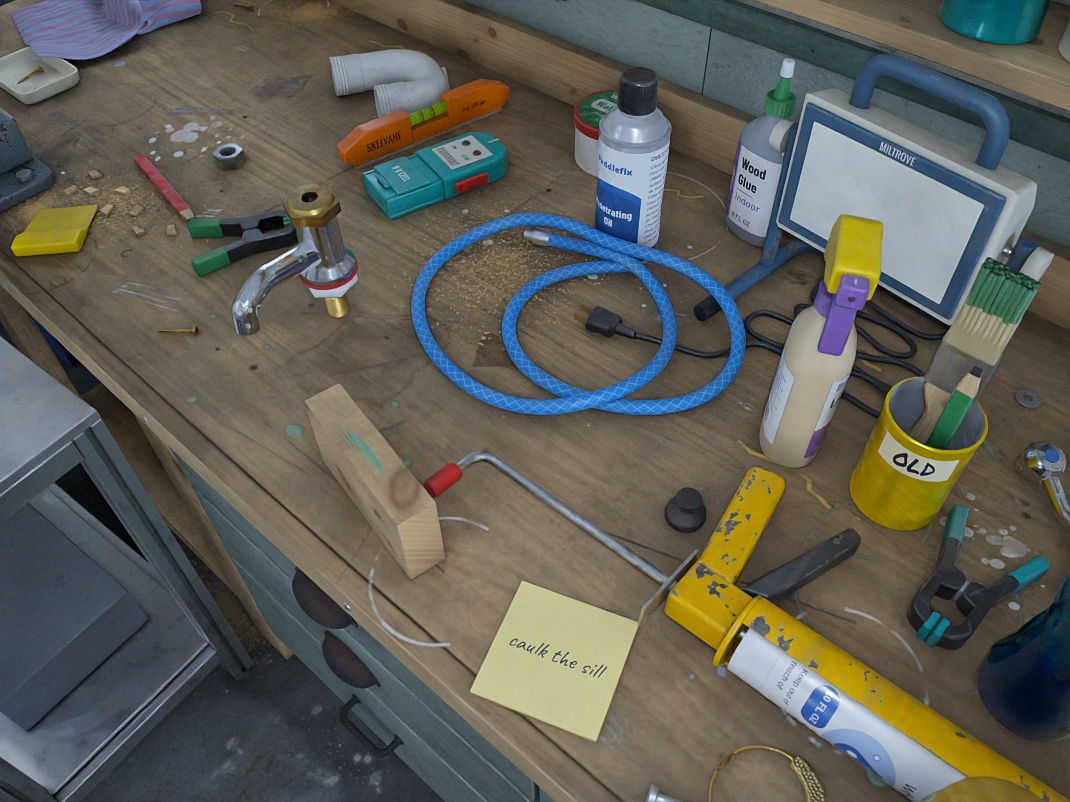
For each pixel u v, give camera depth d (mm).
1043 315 800
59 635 1293
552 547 644
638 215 808
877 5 645
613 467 692
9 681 1243
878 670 576
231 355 780
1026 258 623
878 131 634
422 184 902
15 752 1271
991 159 597
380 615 608
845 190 679
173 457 1076
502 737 552
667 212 914
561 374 760
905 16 633
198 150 1005
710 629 559
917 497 617
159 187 943
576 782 531
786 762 537
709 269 852
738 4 845
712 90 932
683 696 567
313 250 734
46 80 1120
